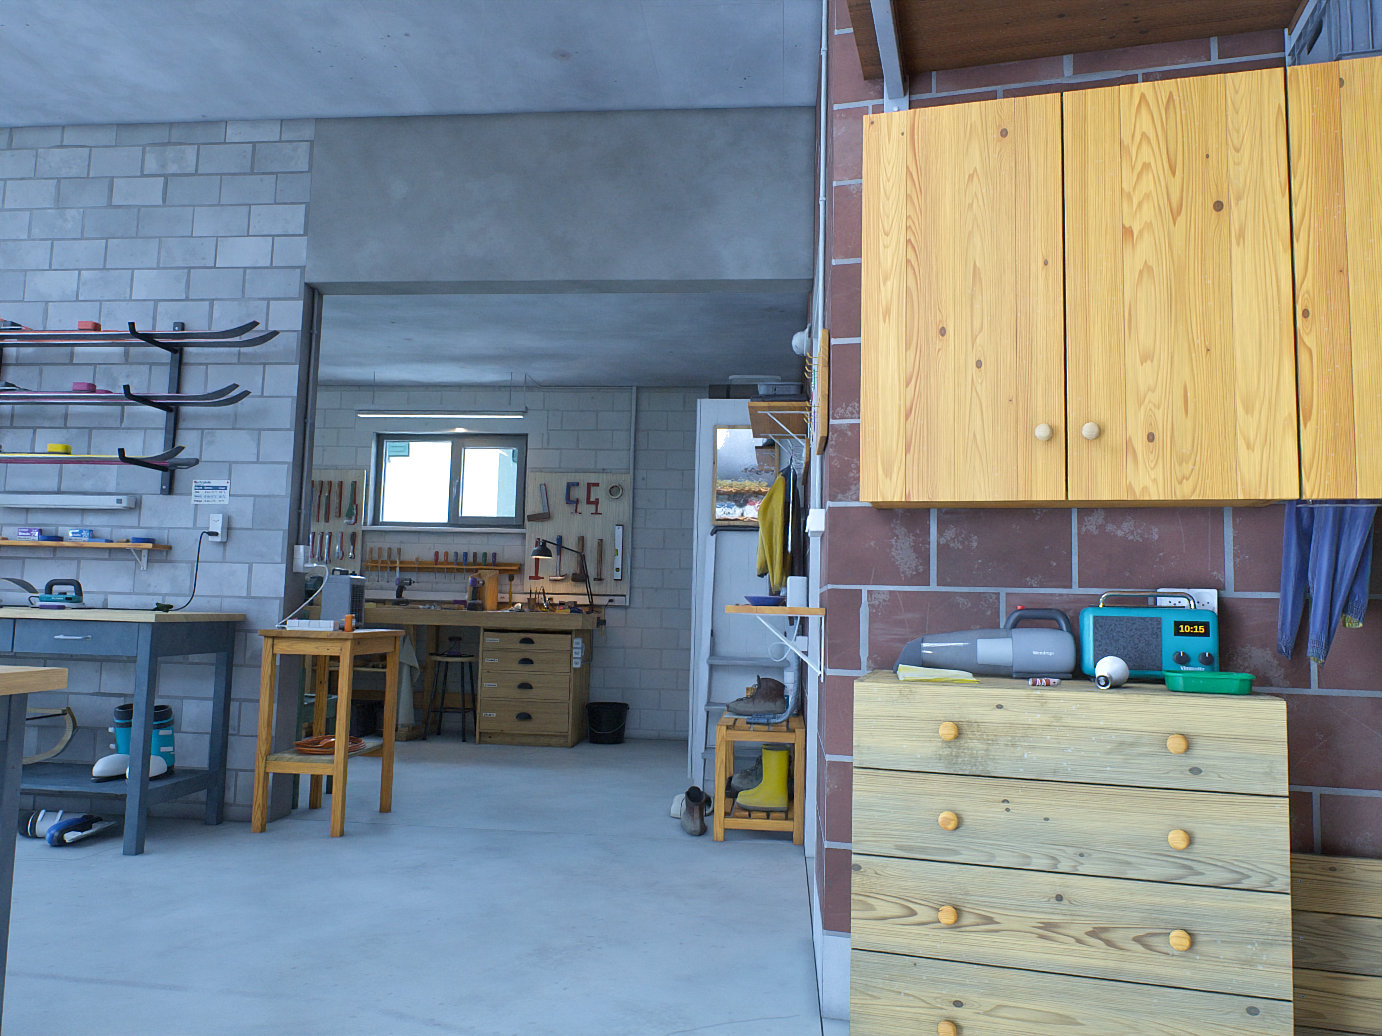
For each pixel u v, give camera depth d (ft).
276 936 8.684
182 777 12.326
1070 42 7.264
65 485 13.818
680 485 23.063
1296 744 6.554
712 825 13.690
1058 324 6.240
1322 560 5.860
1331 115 5.894
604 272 13.367
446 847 12.046
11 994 7.232
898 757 5.958
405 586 23.454
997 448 6.275
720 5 11.143
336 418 24.022
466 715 23.019
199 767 13.244
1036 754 5.733
